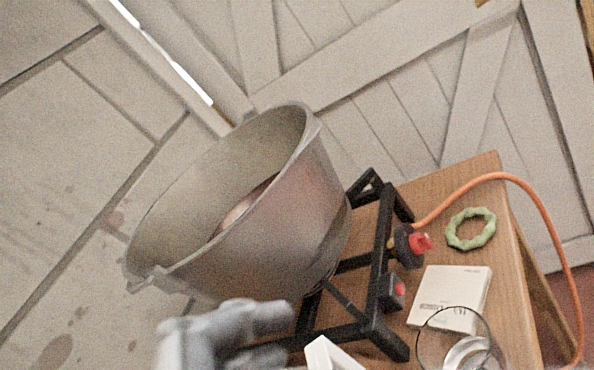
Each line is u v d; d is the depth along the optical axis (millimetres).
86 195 682
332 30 878
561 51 855
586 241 1260
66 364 585
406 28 847
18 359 541
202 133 958
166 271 403
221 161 650
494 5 802
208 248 390
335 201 509
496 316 503
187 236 612
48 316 584
